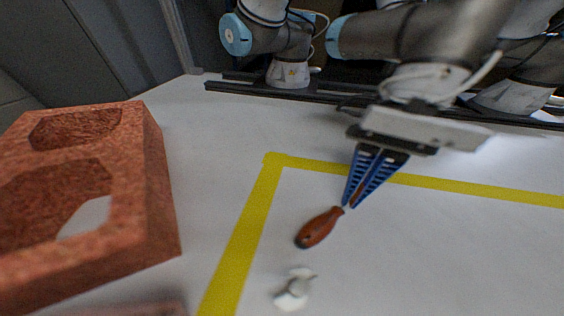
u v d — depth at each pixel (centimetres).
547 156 37.8
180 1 72.2
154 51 65.8
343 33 22.6
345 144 37.3
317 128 41.7
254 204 25.0
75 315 6.4
